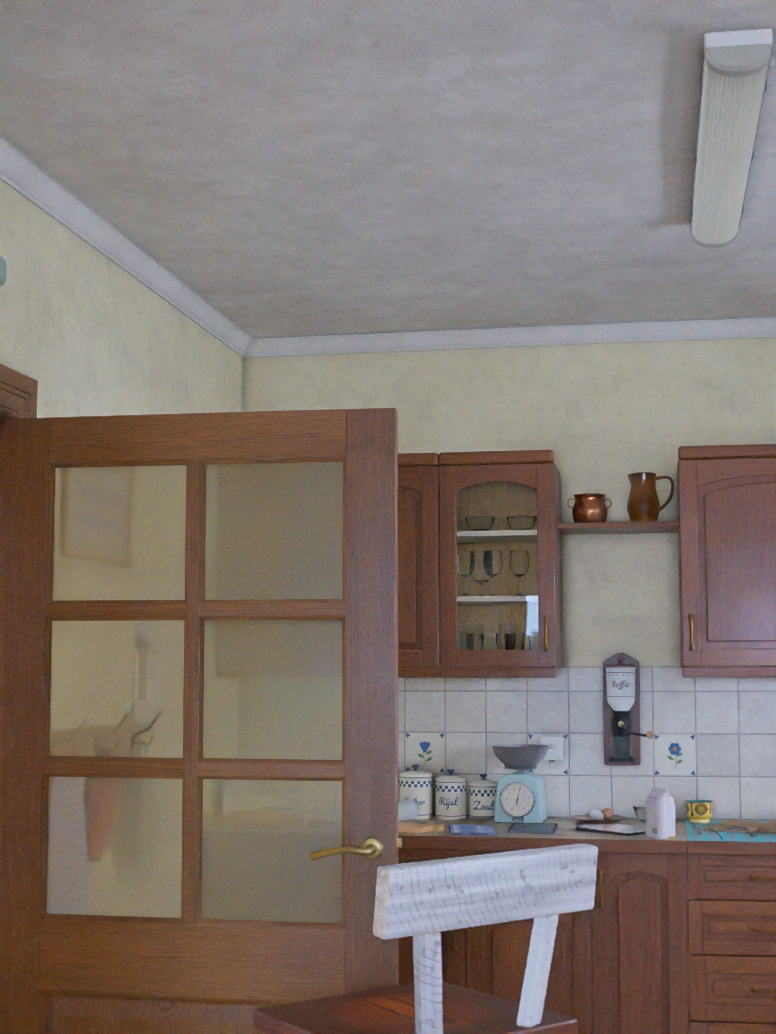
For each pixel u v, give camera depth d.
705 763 5.034
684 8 2.681
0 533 3.451
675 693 5.078
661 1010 4.426
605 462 5.213
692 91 3.079
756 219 3.977
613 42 2.835
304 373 5.456
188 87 3.061
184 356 4.813
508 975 4.514
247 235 4.138
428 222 4.017
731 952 4.395
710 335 5.181
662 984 4.433
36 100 3.125
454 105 3.165
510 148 3.432
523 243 4.218
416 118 3.242
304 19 2.734
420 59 2.920
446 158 3.502
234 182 3.677
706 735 5.044
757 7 2.673
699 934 4.418
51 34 2.792
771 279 4.604
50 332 3.733
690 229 3.970
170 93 3.093
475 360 5.340
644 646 5.119
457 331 5.314
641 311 5.036
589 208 3.889
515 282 4.654
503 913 2.676
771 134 3.329
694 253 4.315
